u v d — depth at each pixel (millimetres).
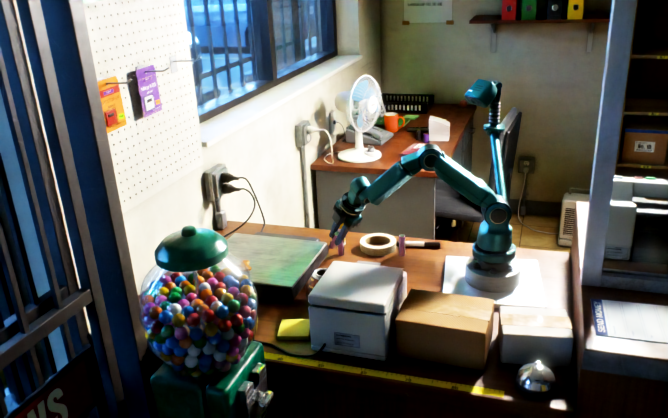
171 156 1811
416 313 1412
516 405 1273
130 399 1559
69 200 1241
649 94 3646
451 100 4029
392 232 2973
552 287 1689
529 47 3764
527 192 4100
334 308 1399
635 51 3396
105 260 1409
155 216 1805
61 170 1218
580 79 3743
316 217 3117
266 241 1893
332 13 3506
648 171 3806
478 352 1350
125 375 1532
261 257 1794
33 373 1199
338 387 1440
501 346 1375
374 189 1621
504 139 2901
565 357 1353
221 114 2357
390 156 3026
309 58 3366
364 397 1428
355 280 1453
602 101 1243
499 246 1626
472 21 3532
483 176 4152
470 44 3863
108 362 1388
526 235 3853
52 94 1168
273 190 2589
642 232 1444
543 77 3803
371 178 2902
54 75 1169
